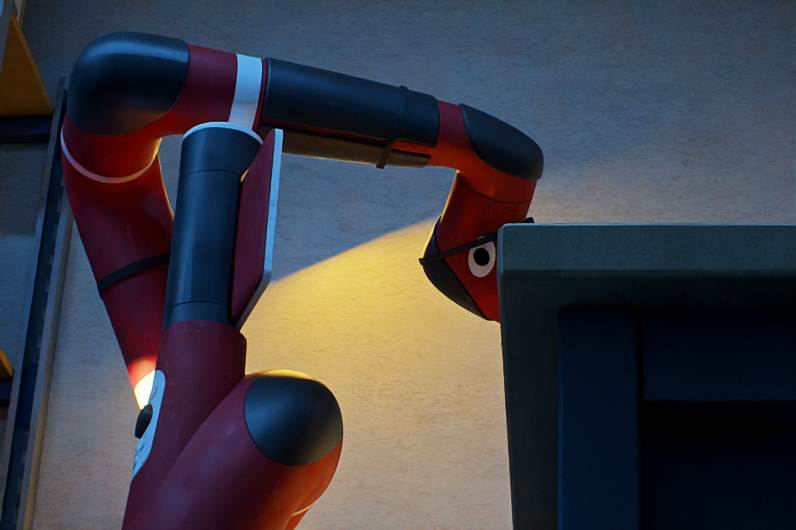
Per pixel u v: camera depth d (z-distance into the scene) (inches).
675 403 35.74
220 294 67.60
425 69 124.86
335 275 117.87
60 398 115.16
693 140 120.68
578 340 36.21
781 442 36.56
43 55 127.85
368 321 116.14
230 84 72.65
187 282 67.82
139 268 75.39
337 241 119.04
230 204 69.42
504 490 110.12
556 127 121.91
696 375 35.88
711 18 125.18
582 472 34.90
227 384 66.16
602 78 123.48
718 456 36.52
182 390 65.42
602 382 35.75
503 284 36.01
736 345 36.12
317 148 74.22
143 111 72.15
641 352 36.25
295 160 122.18
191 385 65.53
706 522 35.88
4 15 105.45
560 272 35.66
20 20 120.46
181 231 69.18
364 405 113.43
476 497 110.04
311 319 116.51
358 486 110.93
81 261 119.74
